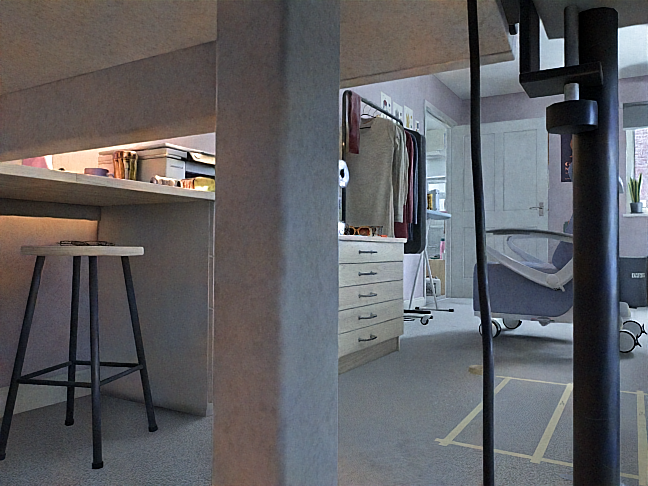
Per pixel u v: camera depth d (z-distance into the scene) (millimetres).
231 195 233
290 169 223
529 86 311
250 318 227
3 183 1307
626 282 5294
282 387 219
